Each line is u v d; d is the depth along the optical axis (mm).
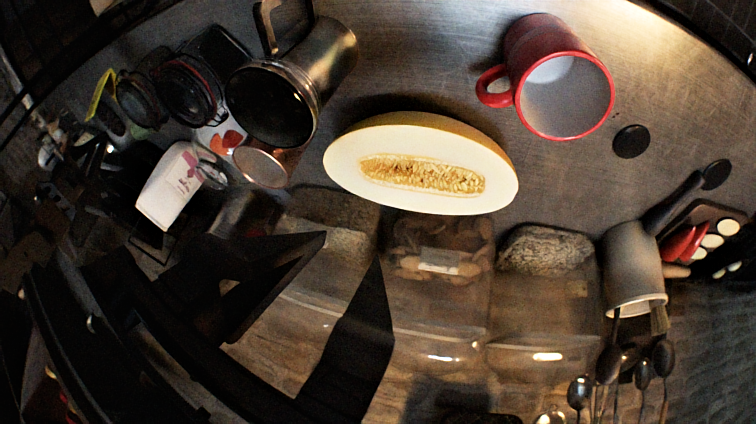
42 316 263
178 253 696
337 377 66
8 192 624
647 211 319
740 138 133
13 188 676
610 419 335
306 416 56
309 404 57
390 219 547
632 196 308
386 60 267
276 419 50
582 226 404
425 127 243
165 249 704
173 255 692
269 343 541
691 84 144
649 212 318
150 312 61
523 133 296
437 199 329
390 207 509
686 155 210
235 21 249
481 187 293
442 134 244
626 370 377
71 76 361
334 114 351
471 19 206
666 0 443
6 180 595
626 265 321
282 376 500
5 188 589
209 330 84
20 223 553
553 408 397
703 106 150
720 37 359
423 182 318
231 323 102
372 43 253
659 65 155
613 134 246
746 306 307
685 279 438
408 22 225
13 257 77
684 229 277
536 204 394
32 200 889
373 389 65
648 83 177
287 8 231
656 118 201
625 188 302
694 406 237
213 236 93
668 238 319
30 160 833
